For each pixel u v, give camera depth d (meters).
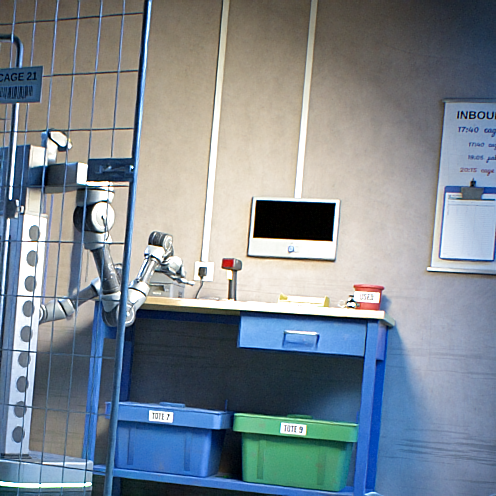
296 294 5.447
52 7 5.812
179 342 5.611
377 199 5.341
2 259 4.124
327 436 4.969
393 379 5.315
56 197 5.800
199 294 5.584
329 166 5.406
